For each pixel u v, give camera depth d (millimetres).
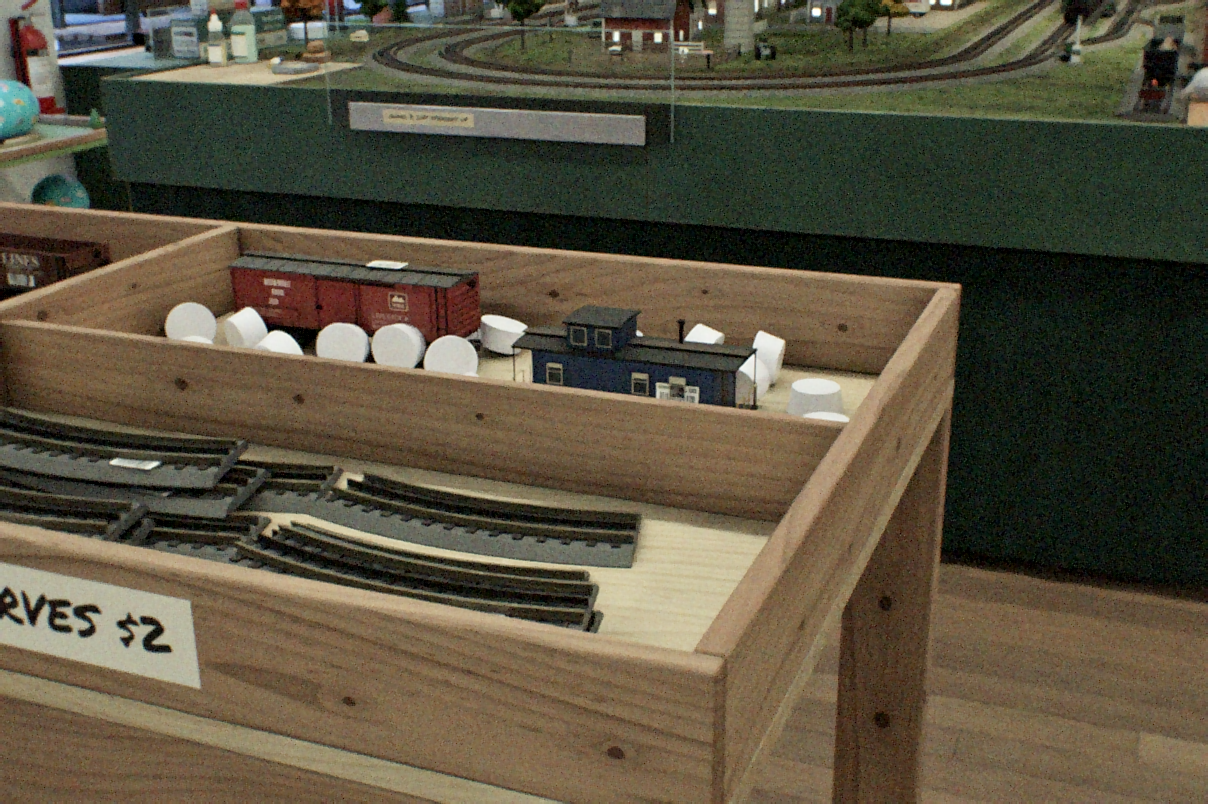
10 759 875
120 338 1219
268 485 1086
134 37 5555
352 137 2723
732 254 2530
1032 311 2366
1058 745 2027
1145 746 2022
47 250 1596
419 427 1130
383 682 739
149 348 1210
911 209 2362
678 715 676
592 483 1086
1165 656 2259
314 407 1164
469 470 1125
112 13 6343
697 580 953
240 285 1436
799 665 836
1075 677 2201
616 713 689
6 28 5106
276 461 1120
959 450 2492
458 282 1358
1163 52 2606
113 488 1055
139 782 837
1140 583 2497
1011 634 2331
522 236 2677
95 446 1089
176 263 1488
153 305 1462
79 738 844
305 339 1484
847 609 1424
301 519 1053
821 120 2371
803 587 821
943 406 1297
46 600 816
